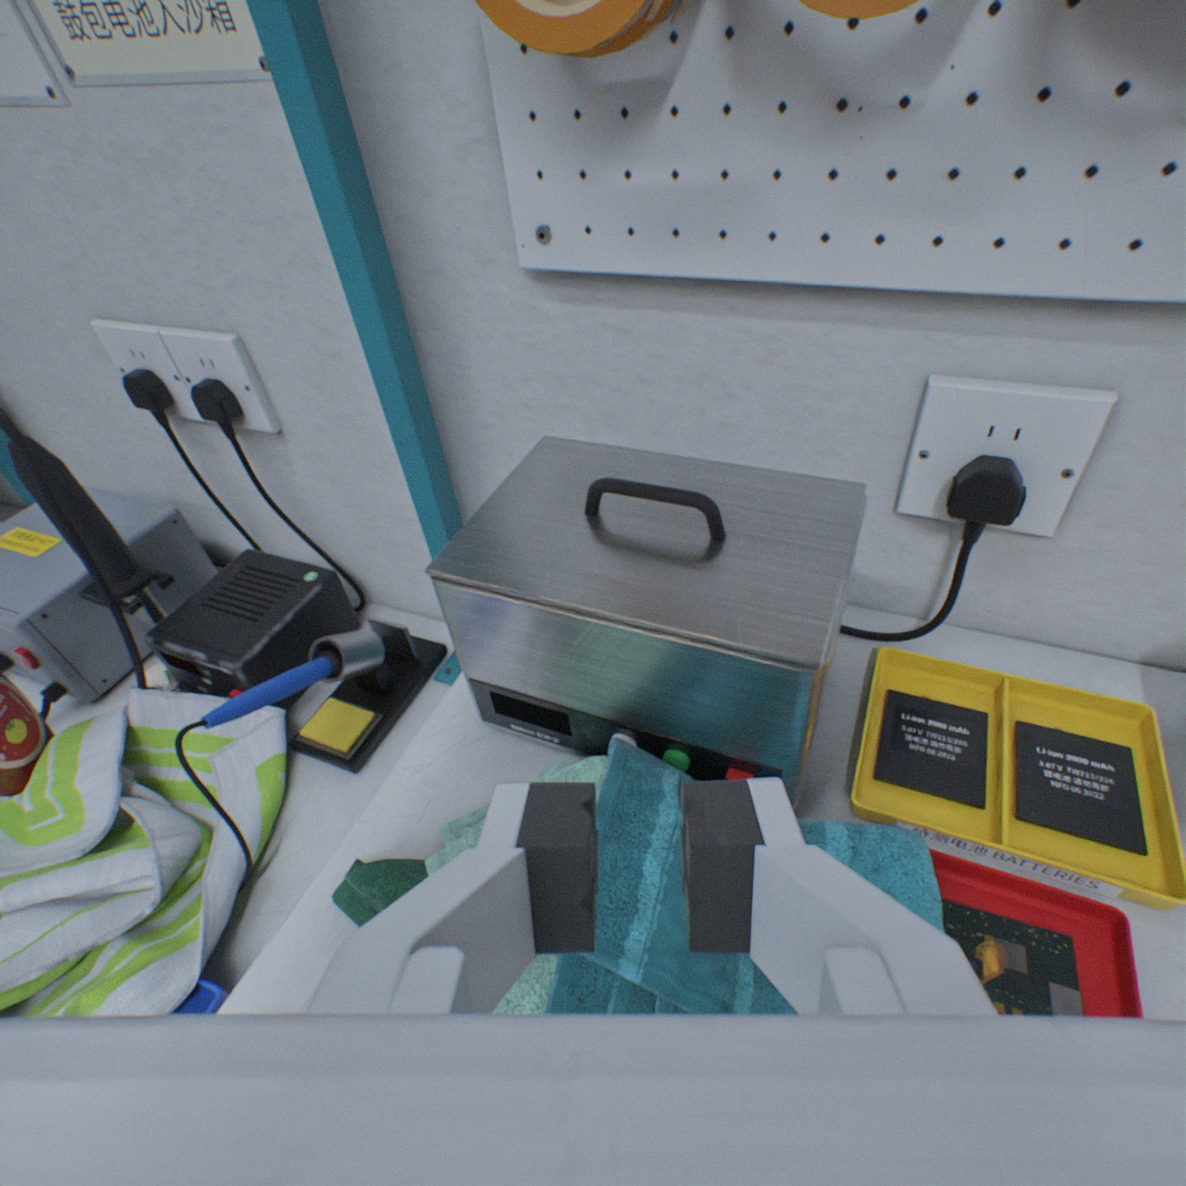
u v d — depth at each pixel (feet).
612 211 1.188
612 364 1.440
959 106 0.920
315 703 2.121
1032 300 1.069
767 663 0.940
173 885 1.649
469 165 1.279
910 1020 0.174
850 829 1.078
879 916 0.236
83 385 2.280
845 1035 0.169
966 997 0.204
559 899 0.293
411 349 1.519
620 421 1.528
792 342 1.261
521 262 1.318
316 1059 0.167
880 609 1.585
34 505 2.373
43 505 1.802
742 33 0.959
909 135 0.960
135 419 2.292
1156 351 1.051
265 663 1.961
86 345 2.126
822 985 0.223
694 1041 0.169
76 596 2.055
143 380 1.998
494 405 1.639
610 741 1.172
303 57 1.128
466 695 1.496
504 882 0.273
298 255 1.574
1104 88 0.860
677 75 1.020
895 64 0.918
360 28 1.198
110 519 2.267
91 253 1.844
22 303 2.113
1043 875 1.101
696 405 1.426
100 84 1.486
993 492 1.197
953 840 1.133
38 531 2.249
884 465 1.348
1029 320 1.089
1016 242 0.992
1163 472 1.158
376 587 2.385
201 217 1.613
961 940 1.034
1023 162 0.932
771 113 1.005
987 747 1.283
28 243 1.918
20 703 1.799
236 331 1.820
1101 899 1.077
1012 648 1.460
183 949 1.514
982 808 1.183
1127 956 0.982
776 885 0.270
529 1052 0.167
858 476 1.386
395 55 1.204
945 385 1.176
